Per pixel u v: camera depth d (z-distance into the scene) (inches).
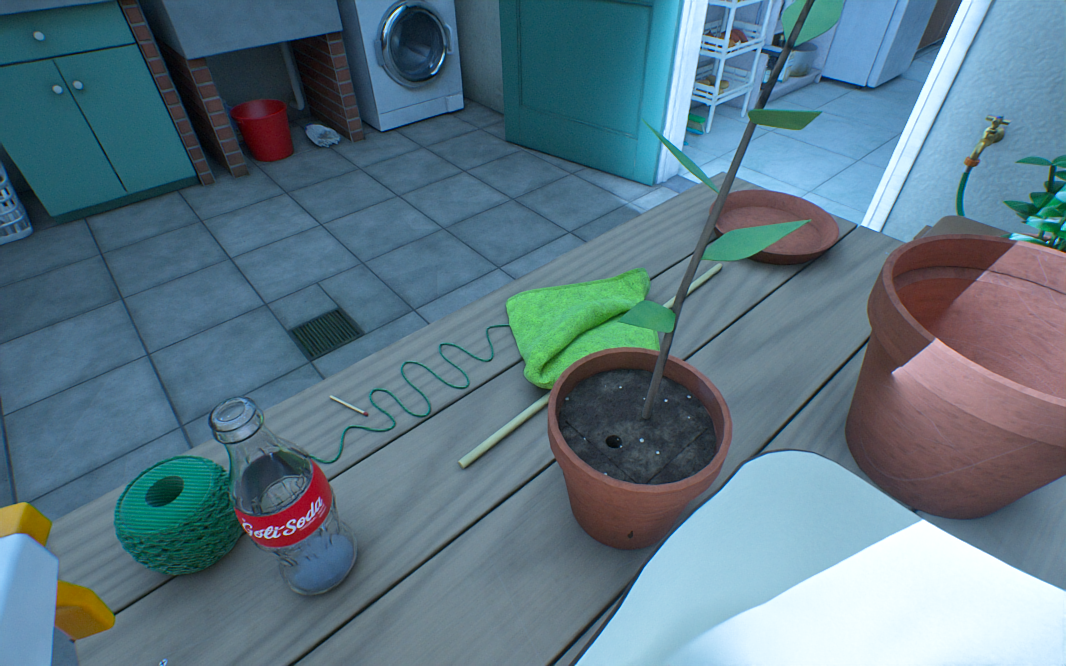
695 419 14.39
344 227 95.39
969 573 4.04
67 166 91.76
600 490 12.66
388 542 15.77
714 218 10.56
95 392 66.78
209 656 13.58
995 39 60.69
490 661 13.46
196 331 75.12
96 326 76.02
